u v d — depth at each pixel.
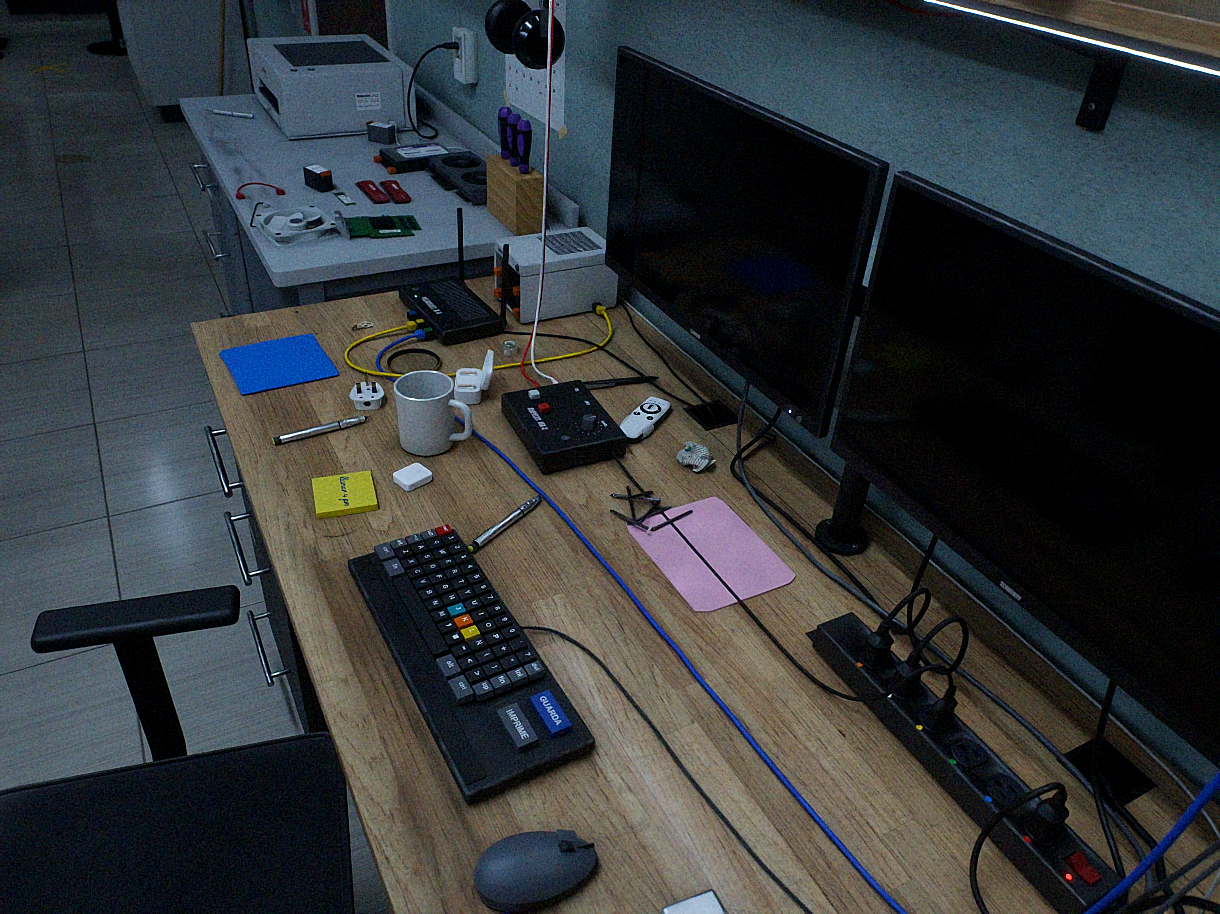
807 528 1.218
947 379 0.887
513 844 0.784
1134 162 0.857
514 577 1.107
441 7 2.321
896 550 1.192
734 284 1.163
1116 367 0.728
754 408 1.498
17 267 3.380
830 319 1.017
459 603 1.020
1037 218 0.960
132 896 1.042
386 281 1.750
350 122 2.271
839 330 1.008
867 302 0.960
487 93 2.185
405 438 1.288
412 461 1.288
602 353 1.576
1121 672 0.788
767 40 1.268
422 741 0.907
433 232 1.814
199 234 3.724
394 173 2.076
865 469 1.023
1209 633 0.710
